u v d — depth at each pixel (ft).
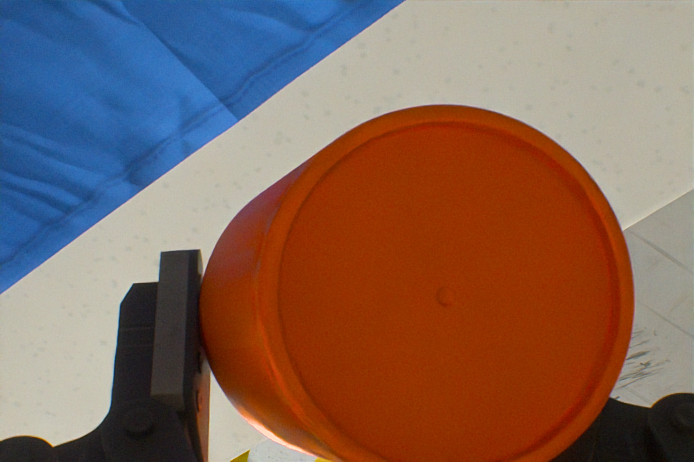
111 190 1.451
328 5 1.321
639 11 1.297
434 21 1.322
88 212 1.467
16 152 1.438
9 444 0.810
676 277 1.740
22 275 1.518
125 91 1.389
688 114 1.346
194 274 0.904
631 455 0.807
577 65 1.331
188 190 1.445
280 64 1.357
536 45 1.324
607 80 1.336
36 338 1.564
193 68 1.366
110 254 1.496
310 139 1.400
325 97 1.374
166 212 1.461
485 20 1.316
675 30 1.303
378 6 1.316
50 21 1.358
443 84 1.355
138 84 1.384
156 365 0.851
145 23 1.346
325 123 1.389
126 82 1.384
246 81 1.369
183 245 1.481
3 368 1.591
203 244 1.477
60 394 1.603
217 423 1.602
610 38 1.313
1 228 1.489
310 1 1.321
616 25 1.306
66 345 1.565
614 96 1.344
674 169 1.378
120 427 0.815
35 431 1.635
